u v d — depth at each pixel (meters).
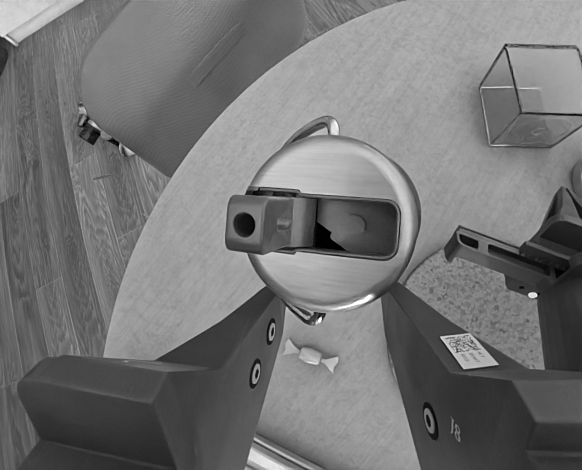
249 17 0.521
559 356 0.127
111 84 0.397
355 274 0.077
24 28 1.702
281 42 0.604
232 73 0.565
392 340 0.095
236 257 0.347
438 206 0.324
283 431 0.281
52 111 1.488
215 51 0.508
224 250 0.352
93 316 1.110
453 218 0.317
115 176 1.286
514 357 0.255
